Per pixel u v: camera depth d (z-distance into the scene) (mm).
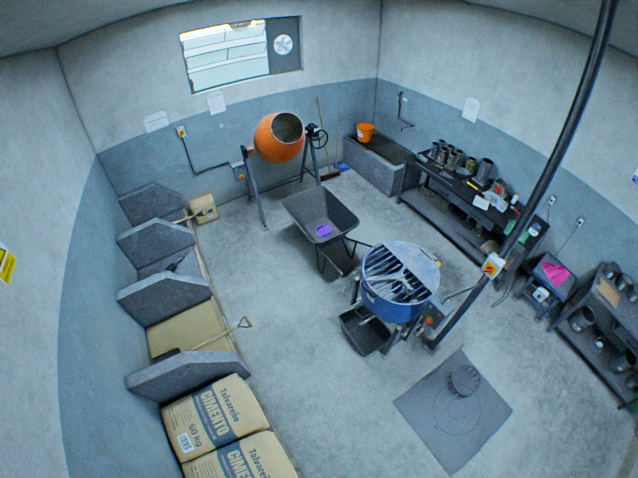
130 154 2763
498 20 2006
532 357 2237
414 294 2203
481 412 1927
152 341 2187
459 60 2704
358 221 2902
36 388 629
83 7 775
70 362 964
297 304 2844
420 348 2456
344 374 2307
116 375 1370
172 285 2197
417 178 4217
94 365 1178
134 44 2022
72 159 1791
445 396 2084
